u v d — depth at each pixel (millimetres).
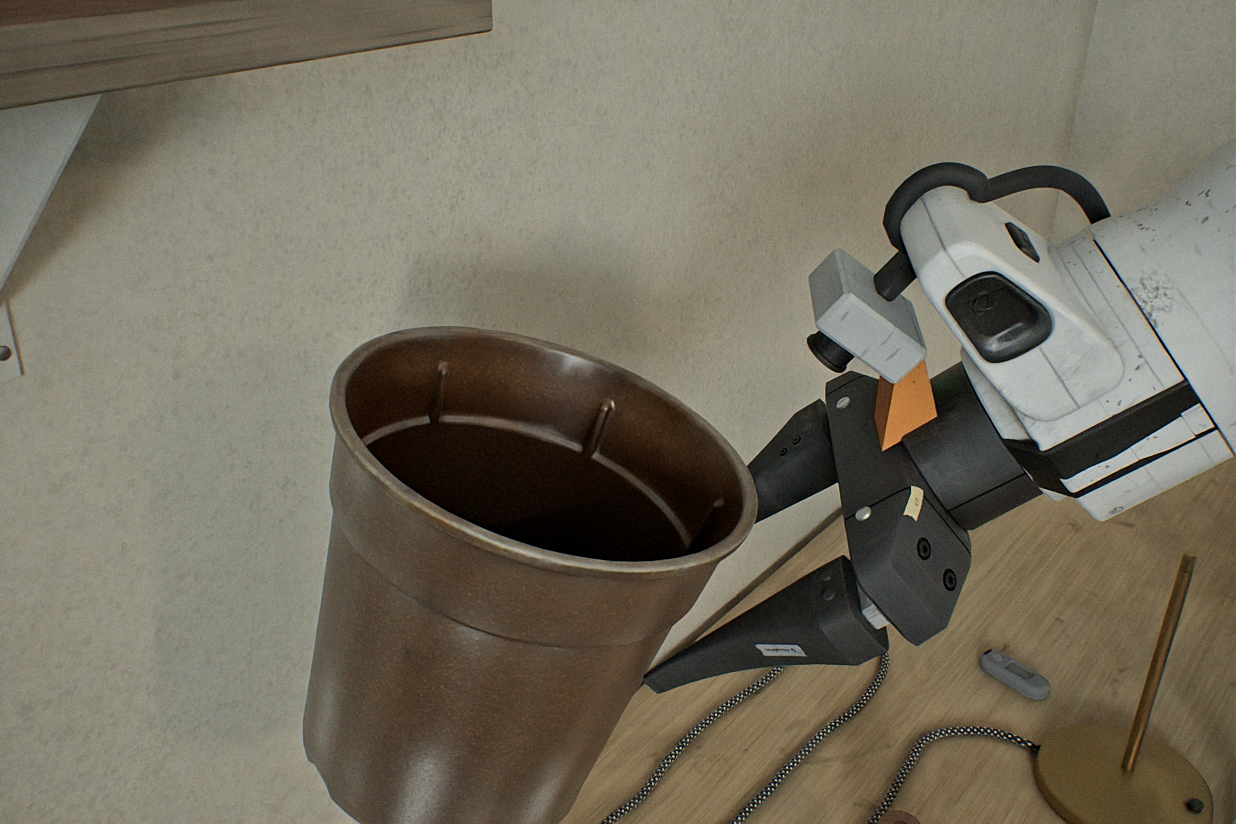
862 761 958
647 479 490
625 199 826
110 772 612
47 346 513
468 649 381
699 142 879
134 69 278
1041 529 1286
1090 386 344
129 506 572
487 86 682
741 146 930
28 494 527
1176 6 1484
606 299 844
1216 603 1168
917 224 352
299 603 686
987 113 1340
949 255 334
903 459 391
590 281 821
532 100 717
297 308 619
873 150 1127
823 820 900
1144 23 1514
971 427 379
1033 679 1037
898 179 1195
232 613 646
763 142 955
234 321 589
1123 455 352
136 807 633
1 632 537
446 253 697
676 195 876
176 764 647
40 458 526
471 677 387
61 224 502
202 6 287
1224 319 334
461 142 679
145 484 575
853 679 1051
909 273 371
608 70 767
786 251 1045
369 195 635
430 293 696
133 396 555
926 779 942
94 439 545
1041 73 1447
